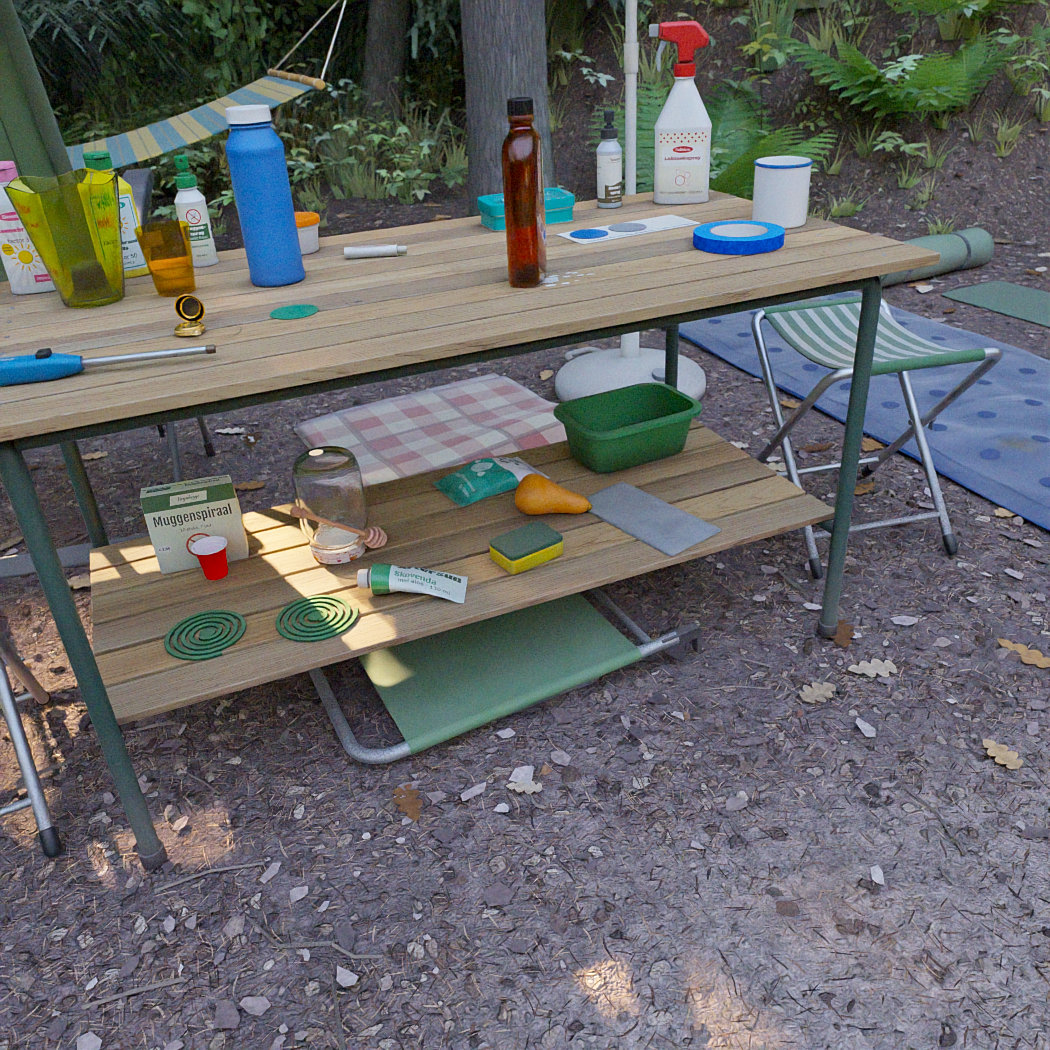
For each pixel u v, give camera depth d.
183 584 1.369
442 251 1.363
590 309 1.078
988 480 1.932
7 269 1.238
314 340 1.028
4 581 1.807
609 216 1.506
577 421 1.683
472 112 3.571
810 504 1.487
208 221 1.328
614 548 1.399
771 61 4.380
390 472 2.051
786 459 1.707
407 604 1.307
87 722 1.430
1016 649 1.477
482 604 1.288
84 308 1.184
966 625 1.535
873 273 1.190
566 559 1.386
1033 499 1.849
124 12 4.053
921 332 2.723
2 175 1.183
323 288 1.212
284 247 1.208
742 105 4.260
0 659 1.235
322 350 0.997
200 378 0.940
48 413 0.877
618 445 1.578
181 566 1.399
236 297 1.194
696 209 1.521
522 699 1.364
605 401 1.697
